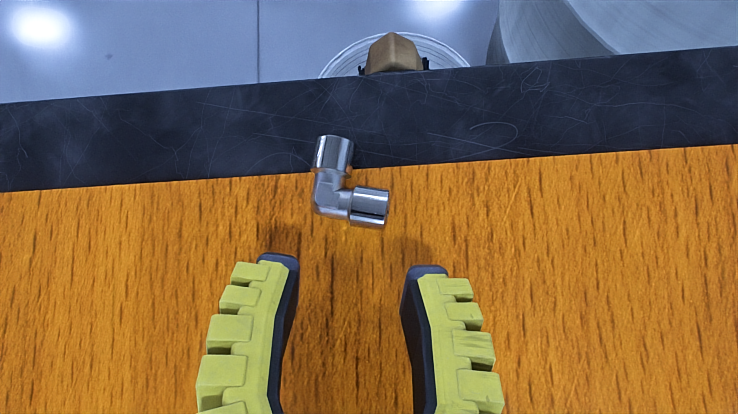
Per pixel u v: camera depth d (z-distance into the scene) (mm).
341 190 231
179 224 248
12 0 1460
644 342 221
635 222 231
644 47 651
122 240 248
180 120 261
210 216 247
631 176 235
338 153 230
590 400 219
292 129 255
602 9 658
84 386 237
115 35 1413
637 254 228
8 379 240
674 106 242
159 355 237
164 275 243
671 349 220
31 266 250
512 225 235
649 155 236
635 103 244
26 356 241
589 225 232
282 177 248
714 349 219
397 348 229
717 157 234
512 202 237
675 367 219
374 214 224
